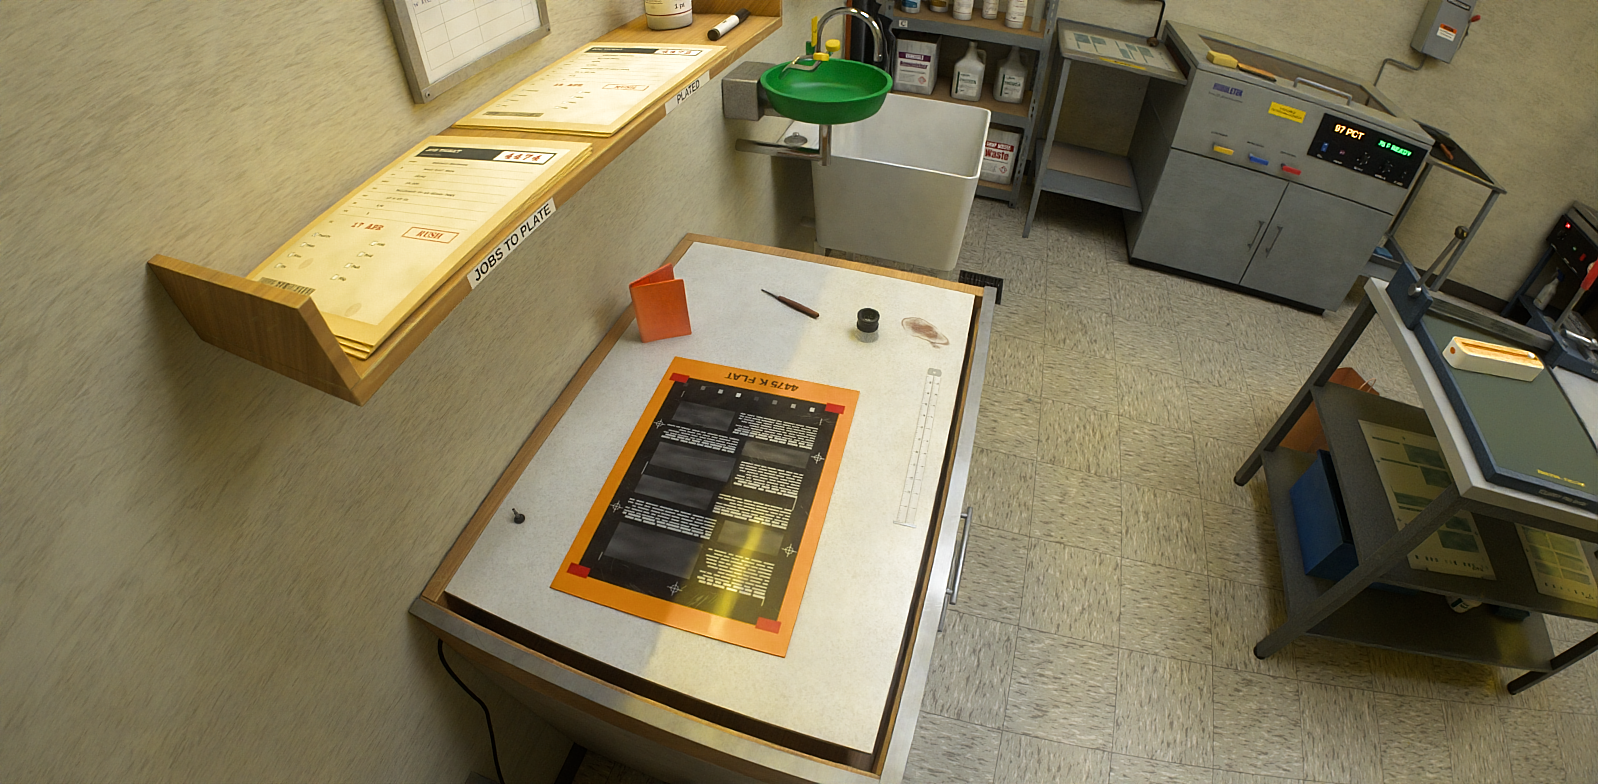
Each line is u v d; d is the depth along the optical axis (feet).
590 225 3.315
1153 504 6.263
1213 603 5.417
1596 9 4.865
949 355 3.601
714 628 2.477
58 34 0.787
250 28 1.274
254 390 1.605
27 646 0.907
